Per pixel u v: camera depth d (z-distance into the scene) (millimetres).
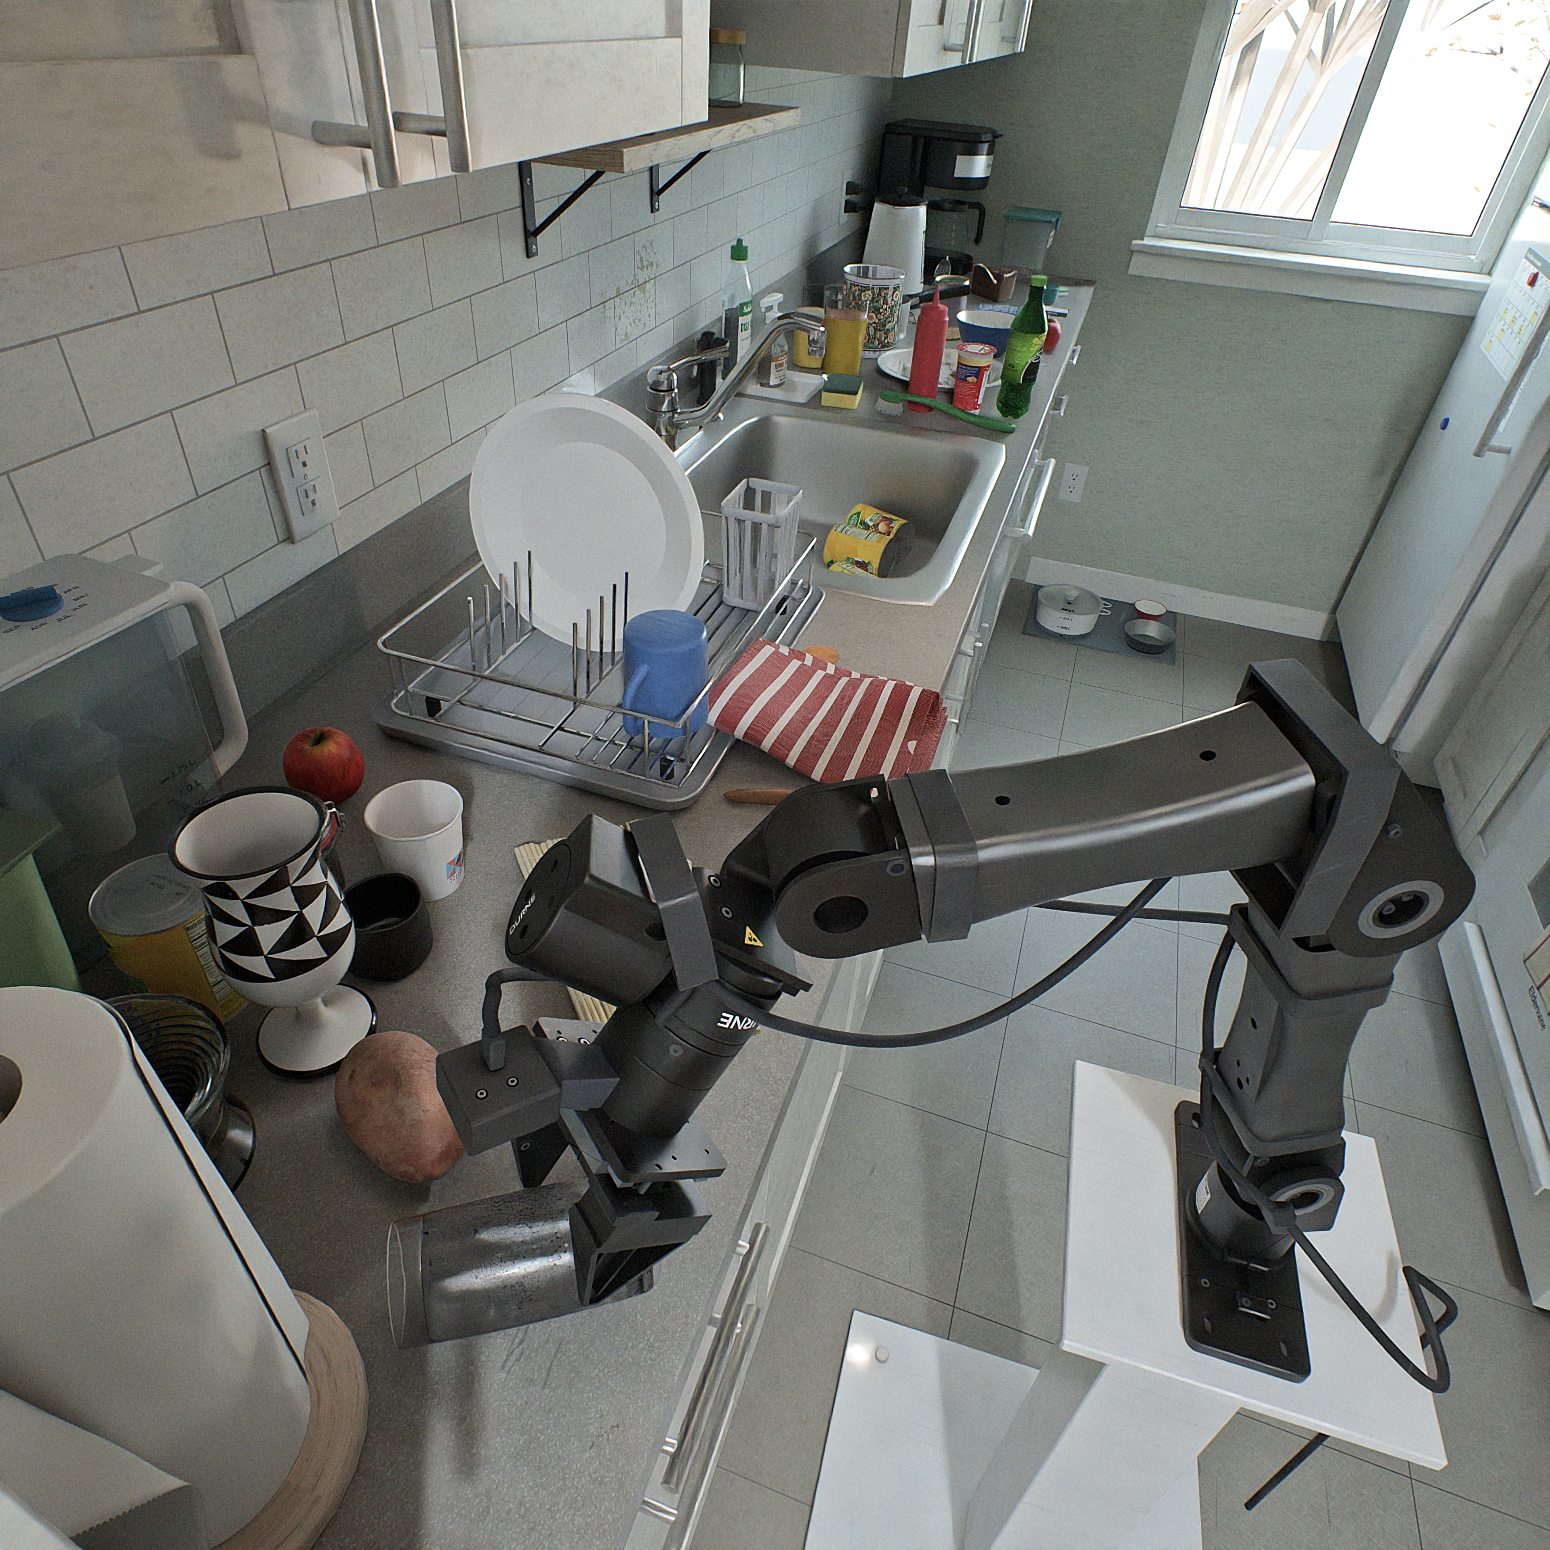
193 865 575
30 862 551
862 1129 1685
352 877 814
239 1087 659
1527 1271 1493
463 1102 422
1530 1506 1313
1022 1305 1473
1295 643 3089
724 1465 1294
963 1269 1510
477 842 855
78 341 740
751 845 480
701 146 1215
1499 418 2040
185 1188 372
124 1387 364
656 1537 918
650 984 450
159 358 805
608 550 1023
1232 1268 686
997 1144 1678
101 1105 321
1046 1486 939
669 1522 679
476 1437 510
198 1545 432
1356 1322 673
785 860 436
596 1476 500
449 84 523
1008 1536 1034
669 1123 484
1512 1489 1327
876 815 461
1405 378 2659
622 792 890
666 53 814
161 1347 370
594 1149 464
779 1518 1253
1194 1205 712
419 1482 494
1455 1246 1584
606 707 858
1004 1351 1422
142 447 810
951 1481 1284
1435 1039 1906
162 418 821
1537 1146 1503
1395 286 2545
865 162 2594
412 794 805
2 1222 294
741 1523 1247
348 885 807
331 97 503
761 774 951
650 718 849
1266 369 2751
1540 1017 1593
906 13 1477
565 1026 521
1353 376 2695
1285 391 2766
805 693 1022
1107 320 2808
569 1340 549
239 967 592
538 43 655
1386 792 397
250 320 880
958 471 1684
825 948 446
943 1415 1343
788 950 472
